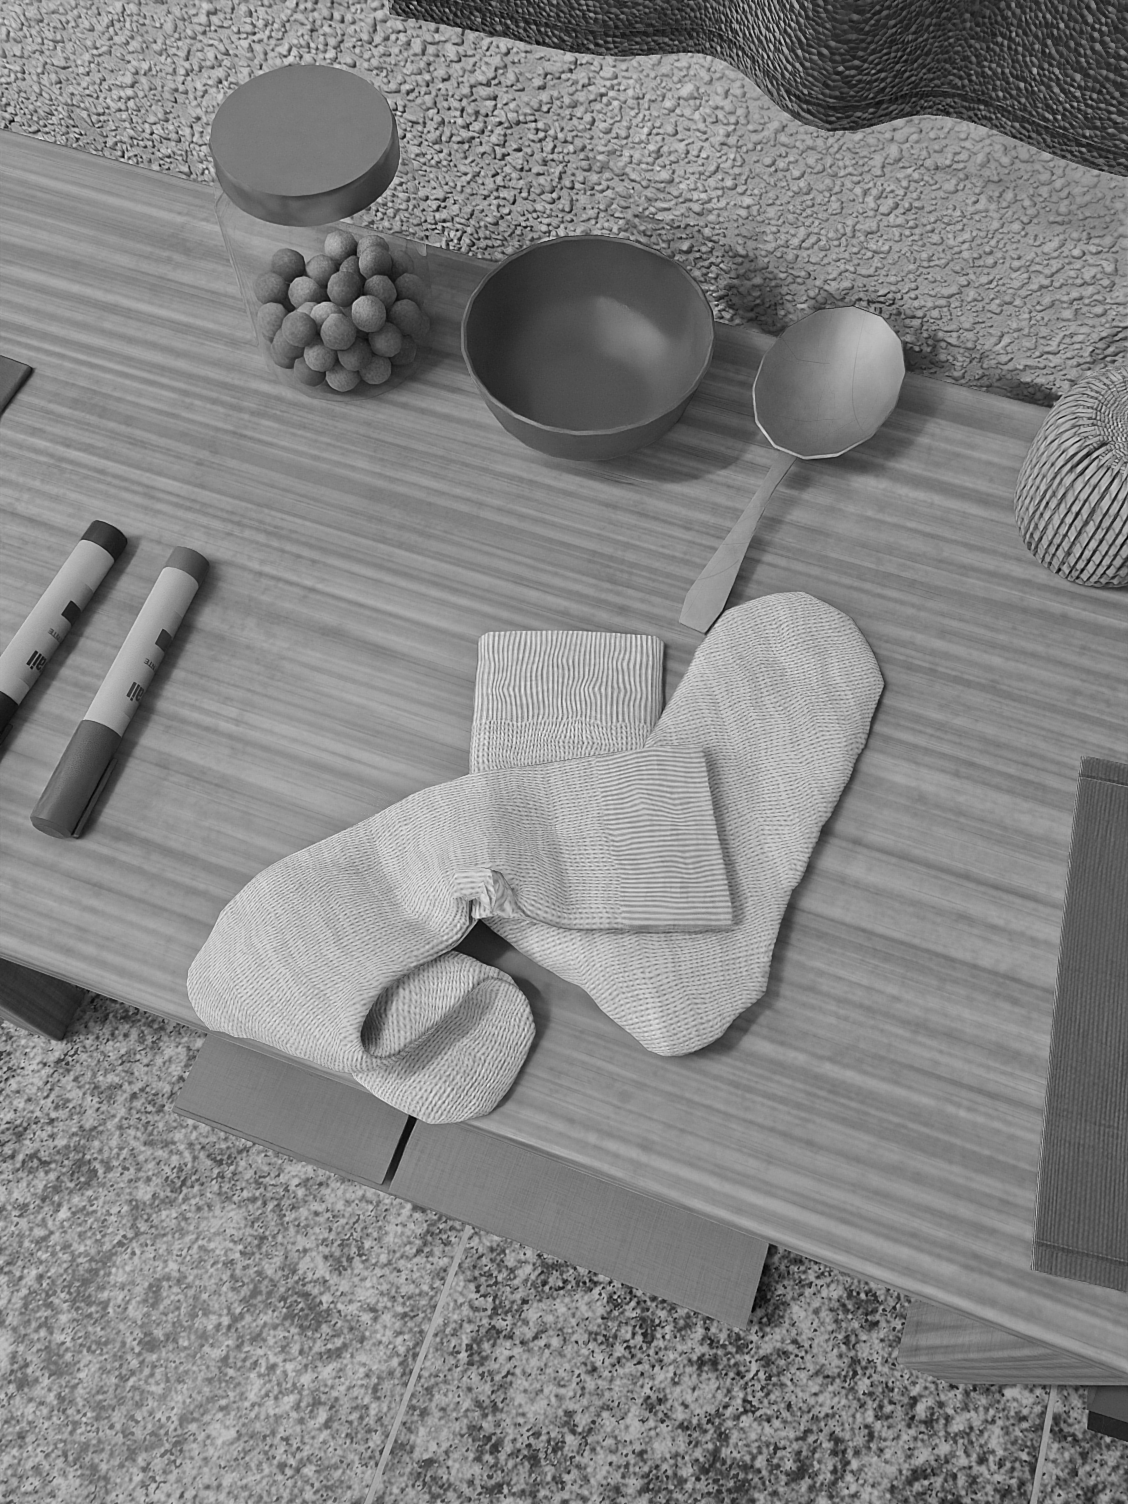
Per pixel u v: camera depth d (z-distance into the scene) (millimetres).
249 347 649
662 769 529
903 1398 1050
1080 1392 1050
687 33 436
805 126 563
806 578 591
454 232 688
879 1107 496
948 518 603
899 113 427
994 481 611
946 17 400
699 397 633
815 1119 494
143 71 667
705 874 511
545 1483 1029
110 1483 1034
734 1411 1047
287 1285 1090
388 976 482
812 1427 1042
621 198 631
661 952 499
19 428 631
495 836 506
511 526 605
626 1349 1067
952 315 623
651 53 444
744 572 593
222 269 670
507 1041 496
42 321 658
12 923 530
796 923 526
